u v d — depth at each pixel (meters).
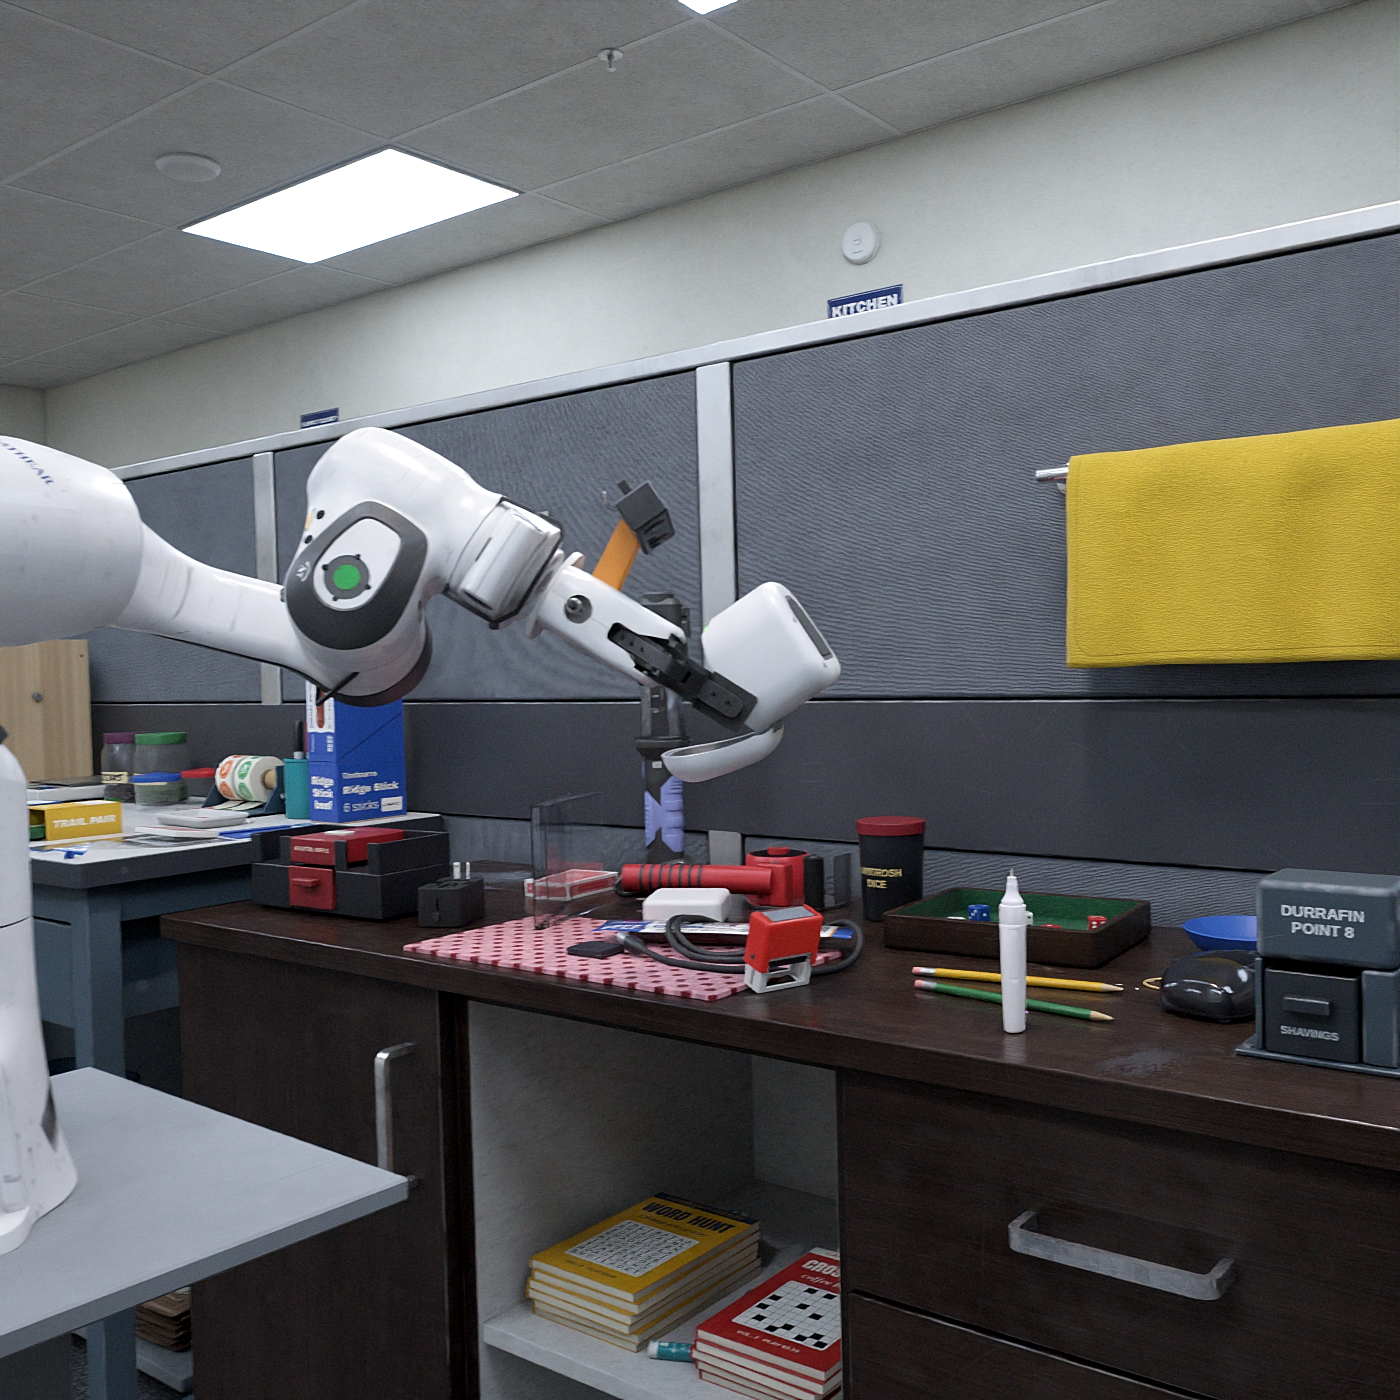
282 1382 1.449
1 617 0.682
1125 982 1.102
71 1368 0.688
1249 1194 0.822
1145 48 3.700
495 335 5.430
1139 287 1.320
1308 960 0.874
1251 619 1.195
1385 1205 0.776
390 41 3.544
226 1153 0.743
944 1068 0.924
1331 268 1.214
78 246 5.152
